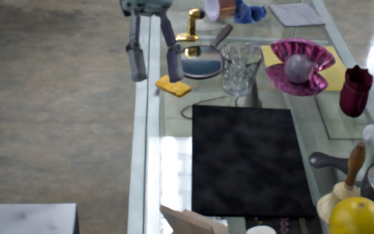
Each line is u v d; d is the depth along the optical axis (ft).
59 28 10.234
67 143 7.623
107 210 6.707
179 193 4.915
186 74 3.898
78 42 9.903
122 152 7.622
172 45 2.088
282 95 6.462
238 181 3.074
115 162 7.436
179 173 5.108
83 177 7.120
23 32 9.951
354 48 11.057
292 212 2.928
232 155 3.252
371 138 3.454
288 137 3.464
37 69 9.027
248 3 12.182
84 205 6.723
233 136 3.401
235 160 3.218
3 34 9.806
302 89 3.813
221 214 2.854
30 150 7.404
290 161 3.274
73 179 7.065
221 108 3.631
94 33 10.242
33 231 2.852
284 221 3.815
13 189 6.775
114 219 6.604
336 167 3.311
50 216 2.953
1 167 7.061
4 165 7.099
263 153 3.303
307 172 5.389
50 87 8.659
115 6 11.262
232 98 6.162
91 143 7.691
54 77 8.901
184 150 5.429
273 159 3.269
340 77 4.194
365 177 3.113
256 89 4.807
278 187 3.074
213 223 2.636
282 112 3.681
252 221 3.791
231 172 3.128
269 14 11.854
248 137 3.412
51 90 8.597
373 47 11.201
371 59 10.767
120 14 10.998
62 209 3.006
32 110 8.122
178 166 5.208
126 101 8.615
